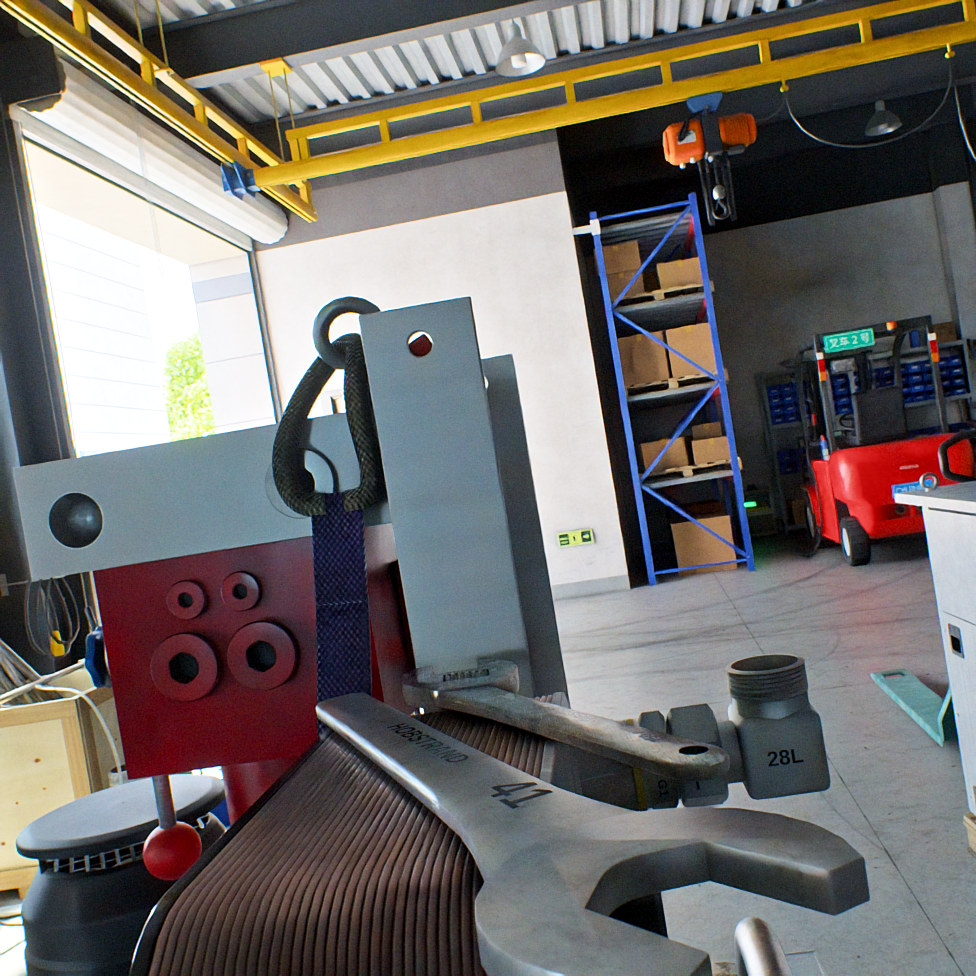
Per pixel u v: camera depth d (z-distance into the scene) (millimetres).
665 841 239
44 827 871
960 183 11933
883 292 12328
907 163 12237
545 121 6029
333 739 435
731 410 12608
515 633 541
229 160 6134
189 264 9893
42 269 6116
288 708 580
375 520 573
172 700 585
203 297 9924
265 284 9892
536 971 187
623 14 8533
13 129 6053
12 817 3775
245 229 9210
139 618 585
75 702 3739
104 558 586
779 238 12458
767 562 9928
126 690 587
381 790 350
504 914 211
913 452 8337
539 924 204
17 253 5583
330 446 574
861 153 12300
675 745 322
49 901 828
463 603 542
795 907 2724
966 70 10415
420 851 285
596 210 12725
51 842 828
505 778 309
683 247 11099
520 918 208
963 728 2821
